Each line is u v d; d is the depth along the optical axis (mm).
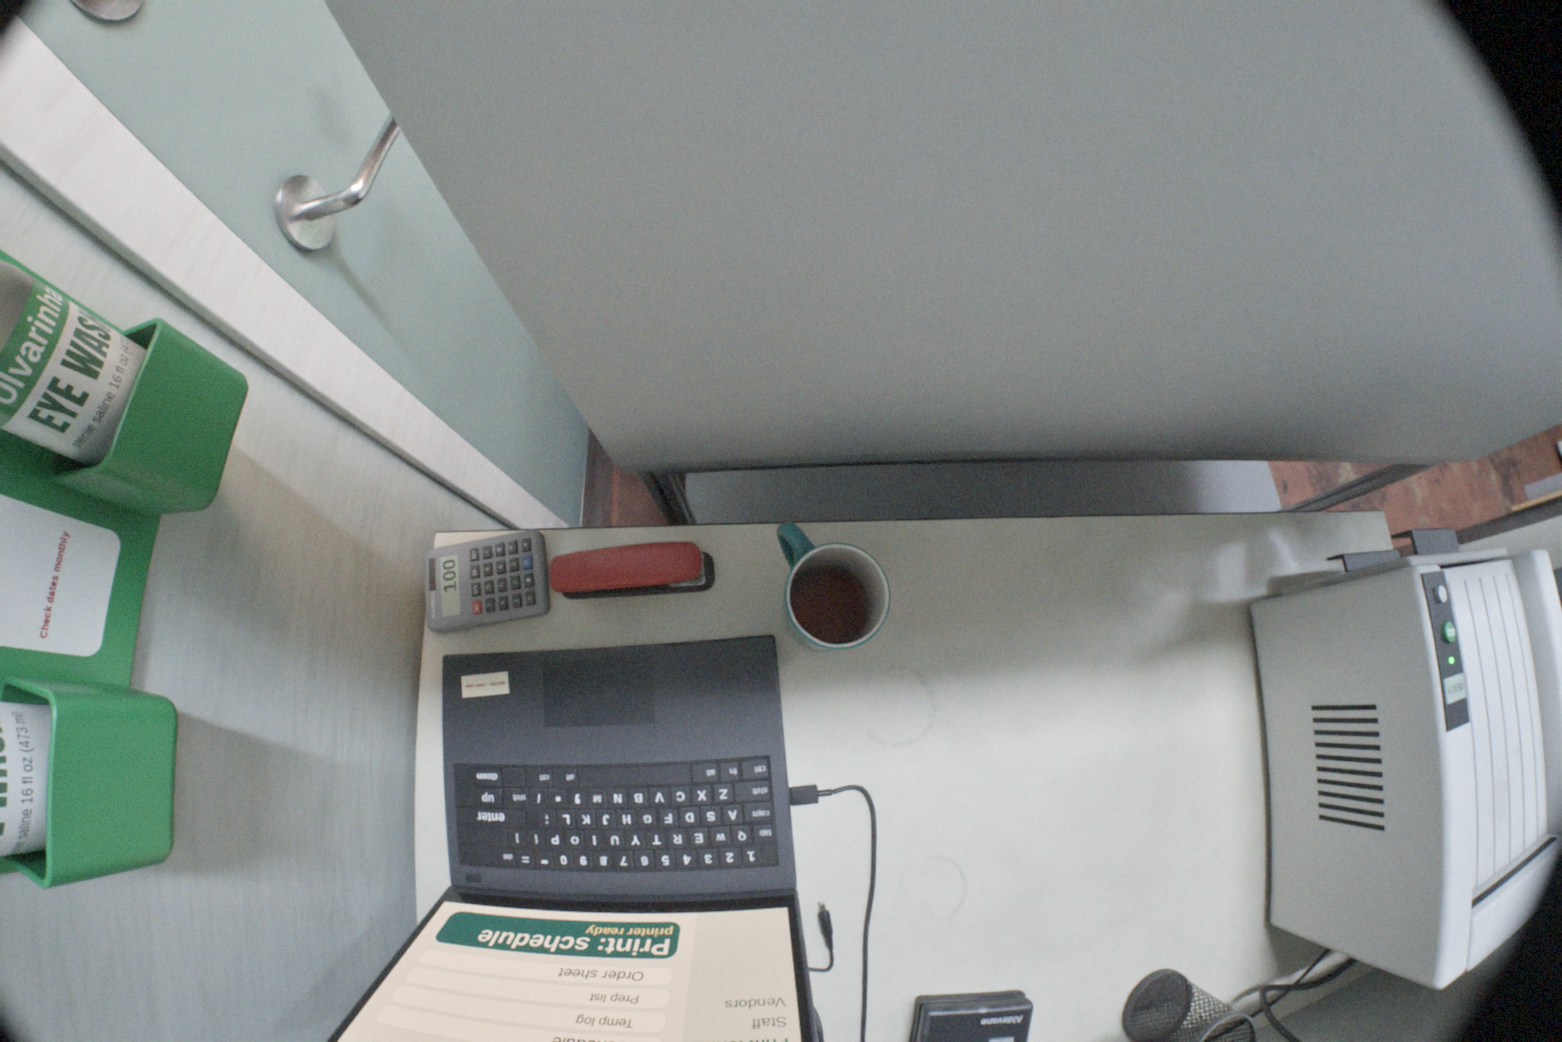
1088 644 431
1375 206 161
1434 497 1155
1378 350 279
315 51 281
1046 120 172
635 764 411
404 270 461
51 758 109
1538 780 184
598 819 398
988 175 205
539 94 164
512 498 714
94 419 142
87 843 115
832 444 504
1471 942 145
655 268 270
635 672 433
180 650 232
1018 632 439
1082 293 279
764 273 277
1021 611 444
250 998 217
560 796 404
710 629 456
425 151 180
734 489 1047
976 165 200
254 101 241
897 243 253
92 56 121
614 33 144
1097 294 278
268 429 309
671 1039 237
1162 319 294
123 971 143
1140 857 370
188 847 211
